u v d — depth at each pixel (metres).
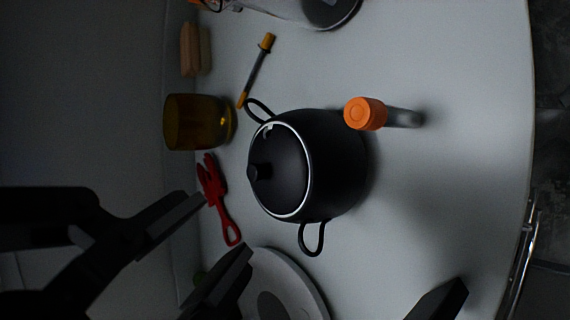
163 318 0.481
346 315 0.241
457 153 0.159
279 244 0.312
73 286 0.053
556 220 0.639
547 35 0.597
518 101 0.125
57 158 0.334
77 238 0.075
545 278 0.581
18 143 0.284
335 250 0.246
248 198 0.355
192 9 0.438
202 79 0.439
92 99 0.362
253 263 0.330
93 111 0.366
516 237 0.131
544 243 0.670
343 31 0.216
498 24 0.125
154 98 0.434
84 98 0.353
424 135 0.175
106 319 0.399
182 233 0.484
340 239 0.241
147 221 0.093
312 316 0.253
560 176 0.626
